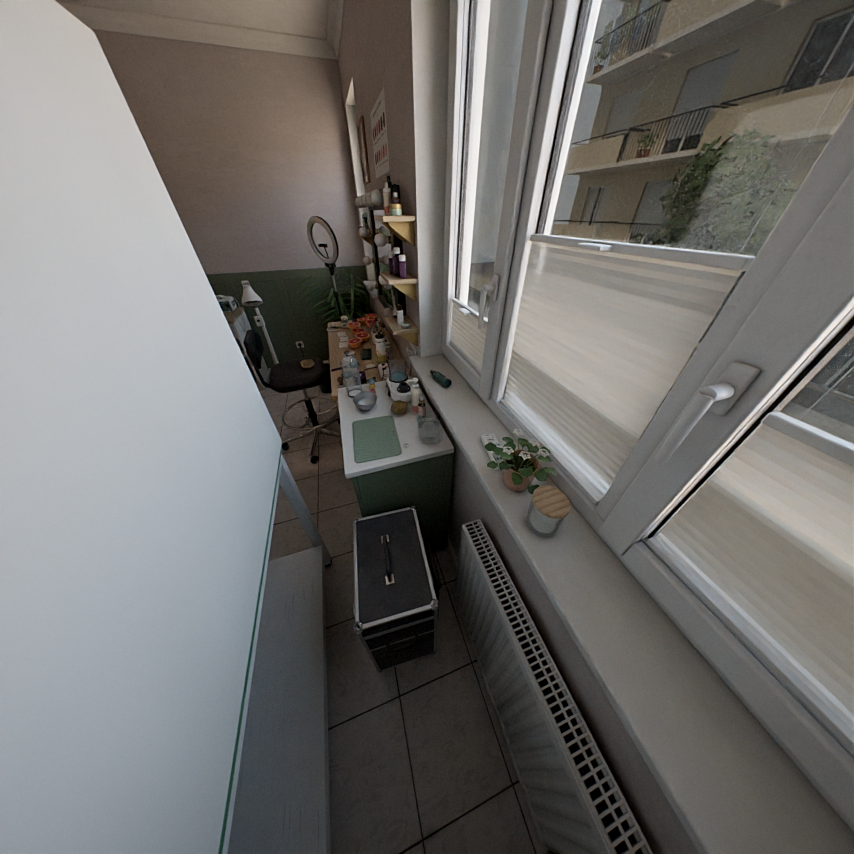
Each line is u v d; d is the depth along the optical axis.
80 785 0.234
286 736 0.871
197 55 1.922
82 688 0.250
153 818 0.288
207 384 0.573
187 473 0.453
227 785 0.400
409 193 1.094
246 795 0.783
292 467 2.090
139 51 1.844
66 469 0.274
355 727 1.035
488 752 0.985
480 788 0.924
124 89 1.908
